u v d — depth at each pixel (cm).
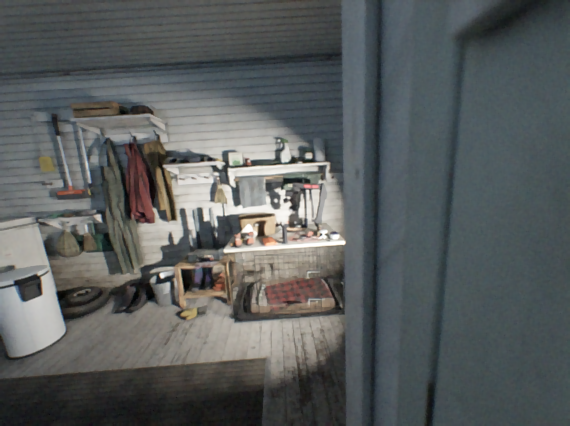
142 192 195.5
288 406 107.8
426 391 17.8
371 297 26.3
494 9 9.1
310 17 139.9
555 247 8.9
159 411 109.2
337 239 167.3
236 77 193.6
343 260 229.7
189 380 125.0
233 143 204.2
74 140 200.4
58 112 193.0
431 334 16.7
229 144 204.2
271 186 212.7
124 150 202.6
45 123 196.4
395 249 21.0
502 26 10.3
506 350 11.1
